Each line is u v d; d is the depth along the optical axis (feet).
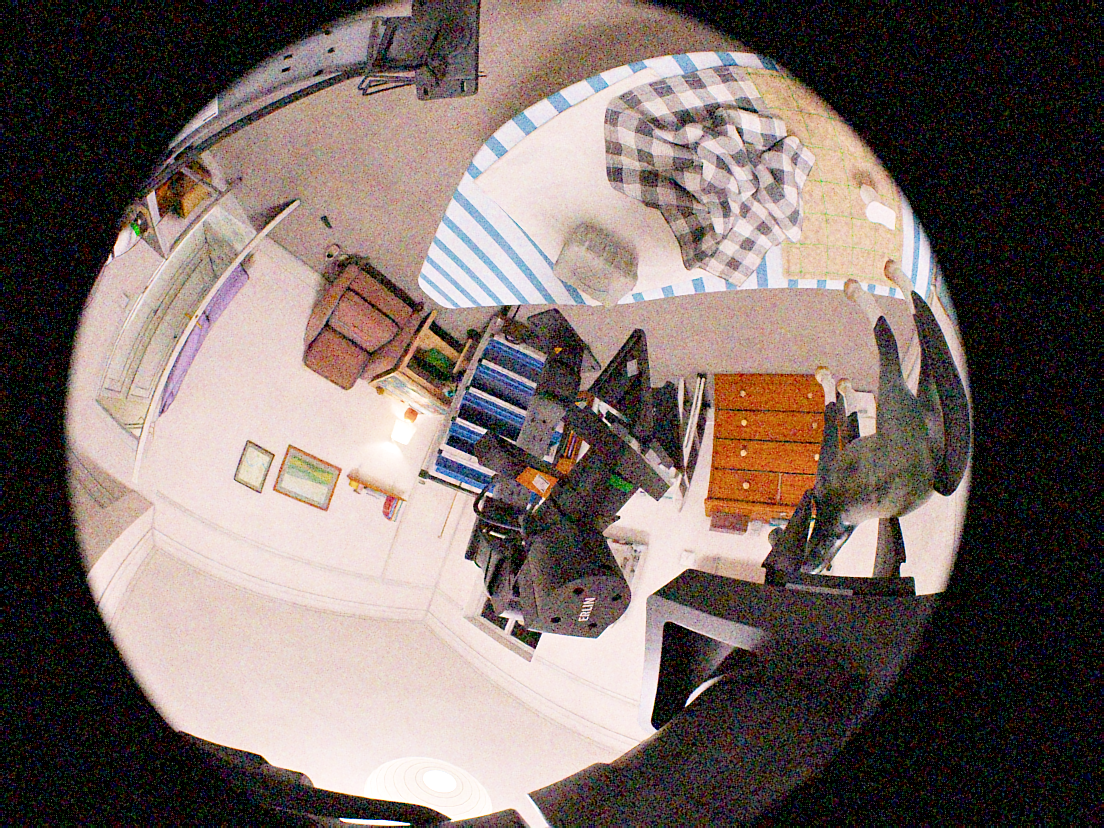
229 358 4.227
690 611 0.167
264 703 1.583
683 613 0.173
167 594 1.568
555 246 1.124
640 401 0.621
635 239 0.938
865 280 0.354
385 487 7.881
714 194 0.535
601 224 0.933
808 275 0.592
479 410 5.594
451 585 8.776
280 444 5.518
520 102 1.608
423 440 8.847
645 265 1.042
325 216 3.718
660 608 0.197
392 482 8.057
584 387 7.594
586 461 0.725
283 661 2.943
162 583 1.620
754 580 3.831
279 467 5.495
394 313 5.465
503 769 2.458
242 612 3.341
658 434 0.829
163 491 2.699
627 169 0.624
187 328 2.140
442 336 7.426
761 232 0.566
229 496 4.350
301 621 4.706
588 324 5.267
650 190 0.640
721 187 0.445
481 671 6.254
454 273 1.491
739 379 4.554
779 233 0.521
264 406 5.135
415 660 5.708
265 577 4.856
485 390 6.095
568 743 3.513
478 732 3.505
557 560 0.534
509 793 1.801
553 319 1.598
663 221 0.800
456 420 4.611
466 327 6.704
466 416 6.008
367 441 7.432
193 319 2.208
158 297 2.629
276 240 4.377
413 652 6.091
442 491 9.446
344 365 5.935
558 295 1.437
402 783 0.831
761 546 4.049
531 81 1.279
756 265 0.728
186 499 3.297
